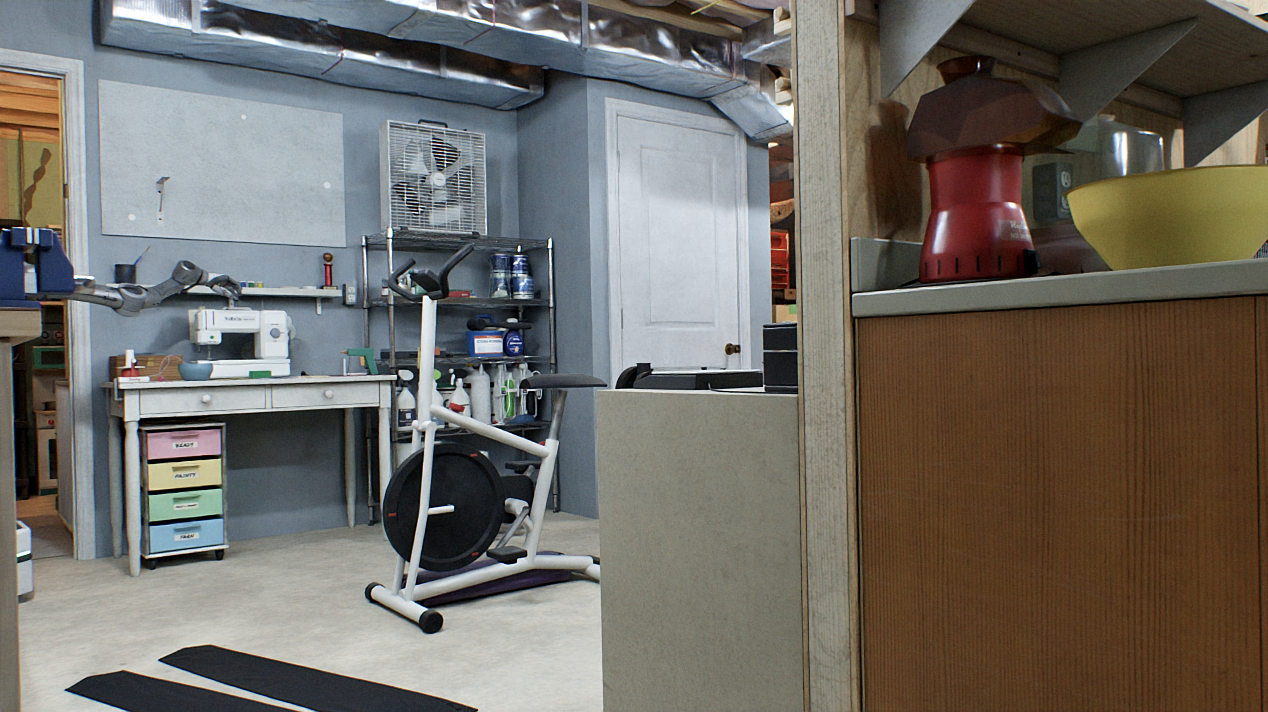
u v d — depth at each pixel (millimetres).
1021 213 1315
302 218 4419
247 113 4271
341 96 4550
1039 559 1172
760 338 5293
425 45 4395
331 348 4512
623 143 4714
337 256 4533
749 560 1598
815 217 1452
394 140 4501
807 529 1480
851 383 1403
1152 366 1057
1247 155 2326
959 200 1314
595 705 2138
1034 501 1176
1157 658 1060
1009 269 1282
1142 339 1065
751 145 5261
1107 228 1145
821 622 1460
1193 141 2038
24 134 6138
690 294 4981
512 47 4078
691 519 1720
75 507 3891
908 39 1374
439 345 4856
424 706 2140
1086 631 1125
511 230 5121
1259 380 971
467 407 4562
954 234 1307
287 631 2781
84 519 3869
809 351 1468
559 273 4821
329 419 4503
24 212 6075
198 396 3672
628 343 4724
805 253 1471
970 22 1550
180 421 3855
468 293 4547
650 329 4818
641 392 1836
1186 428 1030
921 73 1514
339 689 2260
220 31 3847
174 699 2209
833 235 1424
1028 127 1709
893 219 1467
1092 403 1114
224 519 3808
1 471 1339
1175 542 1041
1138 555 1074
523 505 3143
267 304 4331
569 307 4751
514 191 5134
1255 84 1939
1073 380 1132
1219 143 1996
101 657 2569
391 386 4292
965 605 1259
